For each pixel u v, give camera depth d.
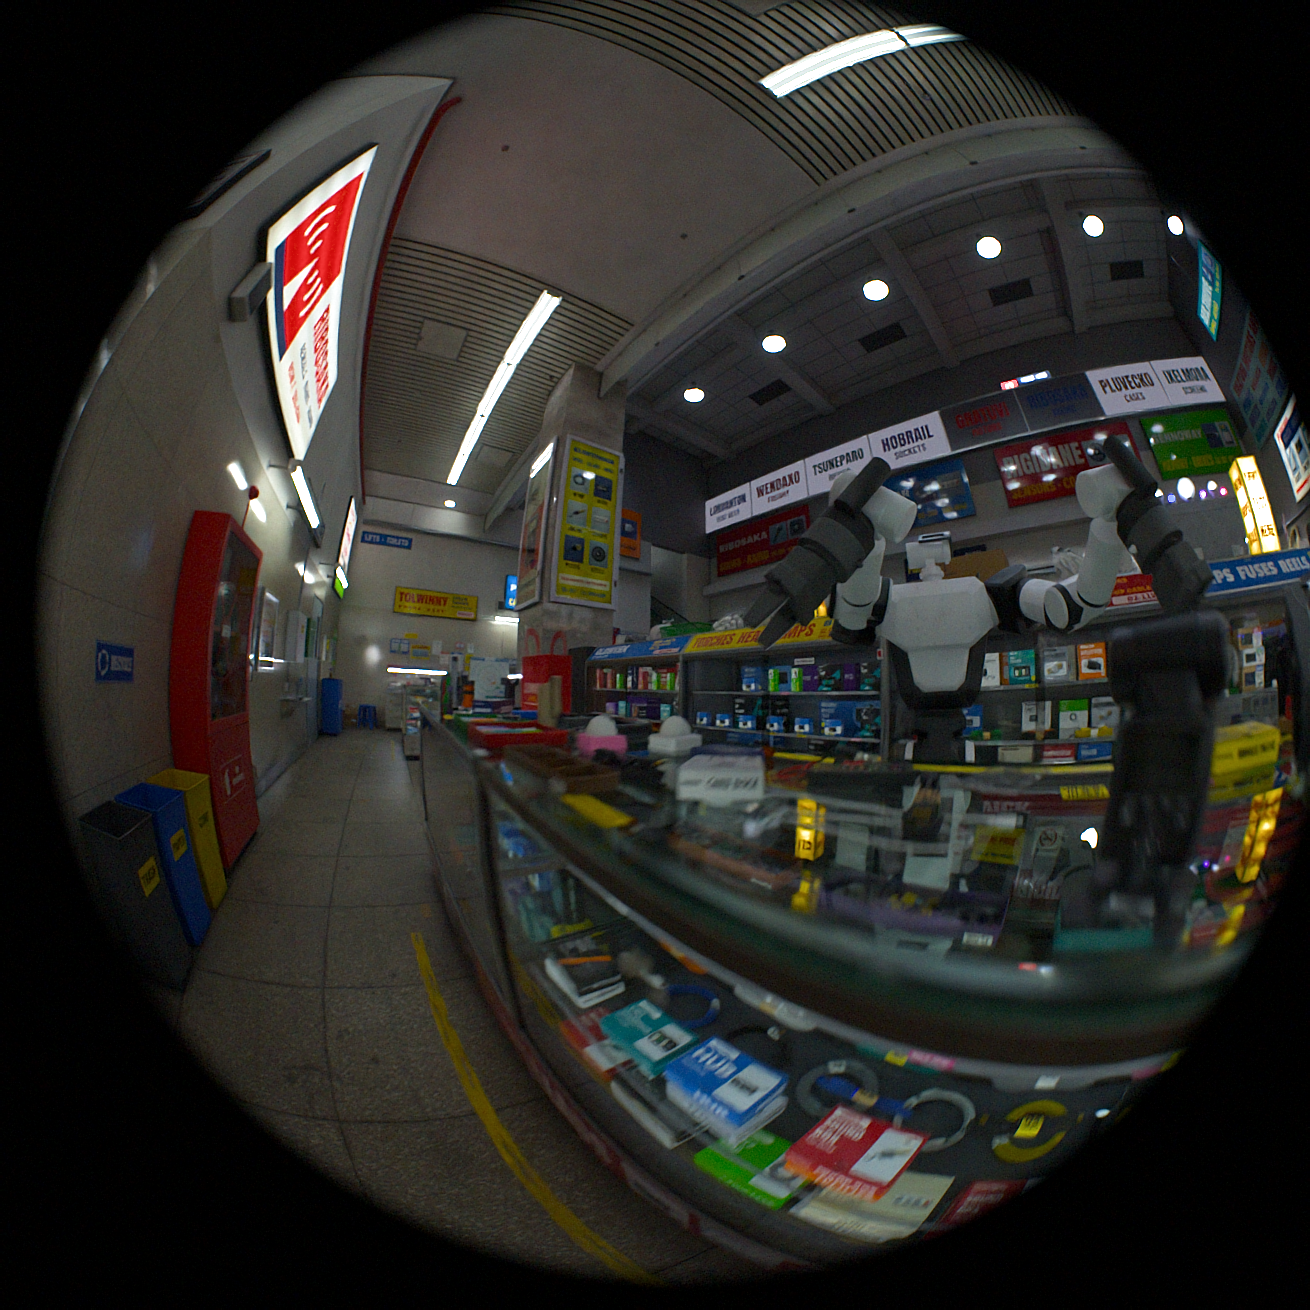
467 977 0.897
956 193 1.404
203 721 0.820
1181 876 0.055
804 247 2.605
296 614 2.798
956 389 7.076
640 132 1.264
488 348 3.603
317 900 0.980
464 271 2.433
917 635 0.799
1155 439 3.307
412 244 1.875
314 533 3.212
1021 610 0.672
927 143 0.919
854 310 6.466
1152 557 0.238
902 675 0.843
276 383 1.215
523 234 2.144
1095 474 0.297
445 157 1.068
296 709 3.120
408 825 2.151
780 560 10.997
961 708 0.795
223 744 0.982
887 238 4.124
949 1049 0.071
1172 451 2.997
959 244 3.722
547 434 4.324
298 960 0.580
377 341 2.951
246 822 1.084
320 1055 0.266
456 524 7.912
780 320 6.877
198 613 0.842
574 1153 0.293
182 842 0.422
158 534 0.530
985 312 5.327
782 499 10.960
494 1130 0.304
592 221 2.136
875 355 7.767
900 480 8.314
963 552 7.150
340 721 4.849
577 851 0.291
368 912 1.071
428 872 1.595
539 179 1.592
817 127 1.106
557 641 3.728
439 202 1.512
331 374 2.157
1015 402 5.866
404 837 1.946
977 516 6.935
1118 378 3.660
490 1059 0.555
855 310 6.460
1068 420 4.936
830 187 1.694
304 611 3.391
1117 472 0.276
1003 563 1.304
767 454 11.674
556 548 3.742
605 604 4.068
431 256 2.105
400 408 4.288
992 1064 0.053
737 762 0.424
